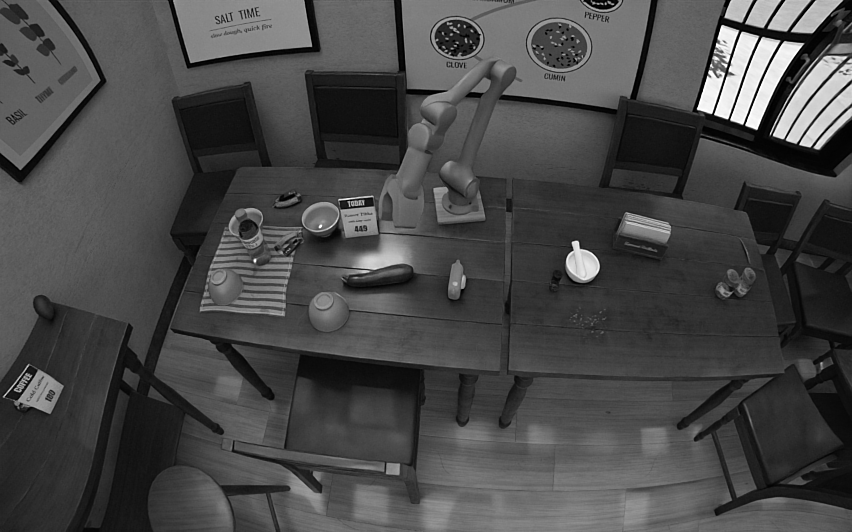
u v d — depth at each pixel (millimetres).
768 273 1741
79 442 889
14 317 1040
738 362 1129
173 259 2139
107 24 1245
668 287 1288
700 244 1375
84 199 1374
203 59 1758
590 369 1159
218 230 1459
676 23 1363
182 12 1513
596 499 1622
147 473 1402
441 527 1602
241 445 952
